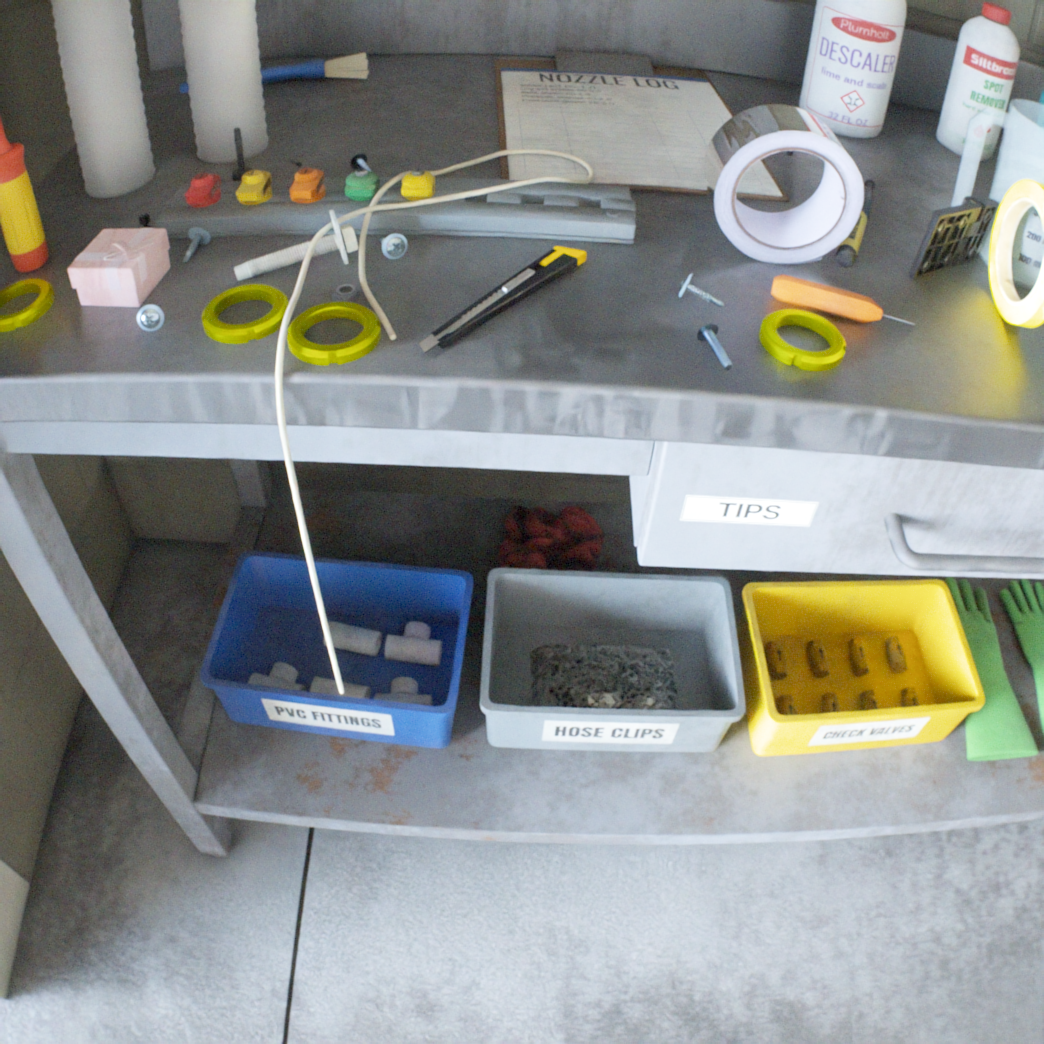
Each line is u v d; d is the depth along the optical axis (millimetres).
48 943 1046
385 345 507
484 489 1446
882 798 1051
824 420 494
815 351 520
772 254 582
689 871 1187
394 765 1081
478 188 609
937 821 1023
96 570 1402
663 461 544
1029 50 817
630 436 512
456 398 496
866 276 586
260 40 855
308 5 825
